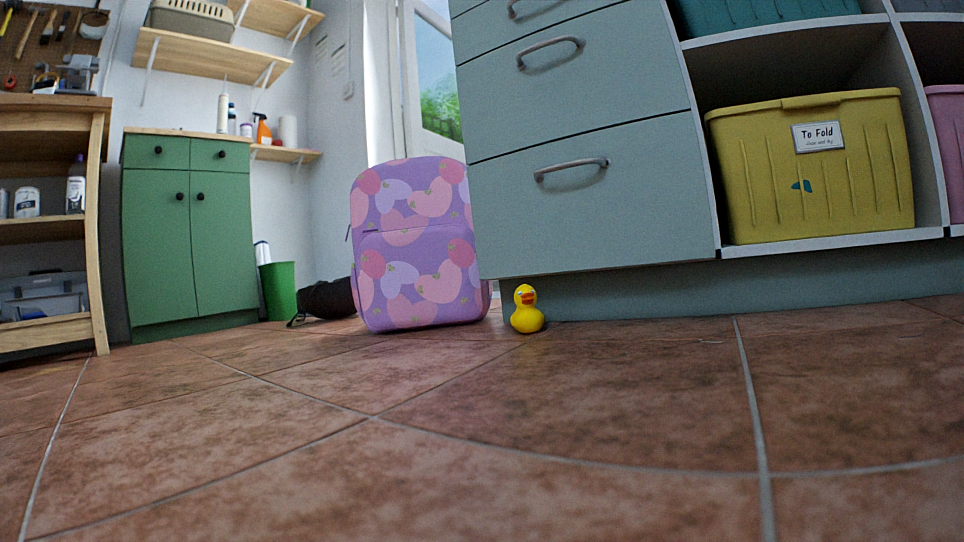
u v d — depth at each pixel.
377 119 1.841
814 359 0.286
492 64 0.704
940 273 0.331
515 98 0.684
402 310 0.822
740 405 0.244
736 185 0.528
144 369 0.590
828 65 0.485
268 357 0.675
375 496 0.199
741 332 0.443
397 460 0.247
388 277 0.817
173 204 1.151
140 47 1.067
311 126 2.085
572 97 0.620
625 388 0.334
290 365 0.591
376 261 0.815
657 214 0.564
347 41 1.820
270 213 1.905
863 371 0.223
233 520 0.162
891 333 0.276
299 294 1.241
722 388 0.284
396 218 0.855
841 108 0.397
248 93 1.762
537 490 0.194
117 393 0.407
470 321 0.880
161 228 1.109
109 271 1.150
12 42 0.555
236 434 0.291
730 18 0.480
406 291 0.822
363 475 0.226
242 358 0.679
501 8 0.676
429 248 0.823
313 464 0.241
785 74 0.559
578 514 0.165
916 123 0.319
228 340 0.981
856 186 0.407
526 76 0.665
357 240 0.848
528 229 0.698
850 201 0.417
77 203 0.809
